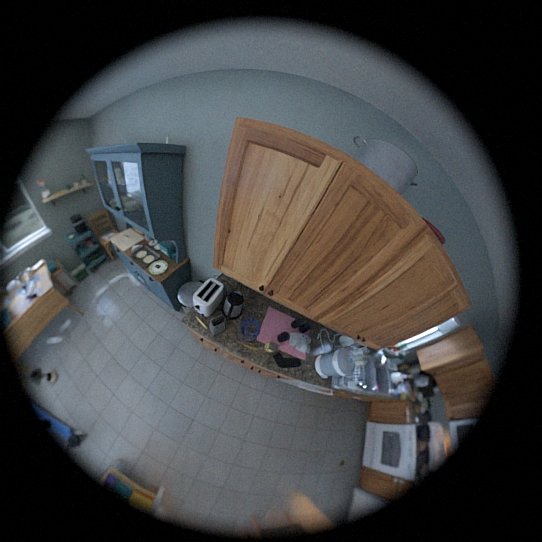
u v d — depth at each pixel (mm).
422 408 660
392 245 315
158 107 357
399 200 238
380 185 243
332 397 1439
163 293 1292
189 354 1371
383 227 303
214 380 1271
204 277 1482
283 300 715
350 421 1169
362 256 397
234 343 881
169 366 1181
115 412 560
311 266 515
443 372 571
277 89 262
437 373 633
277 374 928
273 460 732
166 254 1243
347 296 553
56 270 706
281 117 359
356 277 452
